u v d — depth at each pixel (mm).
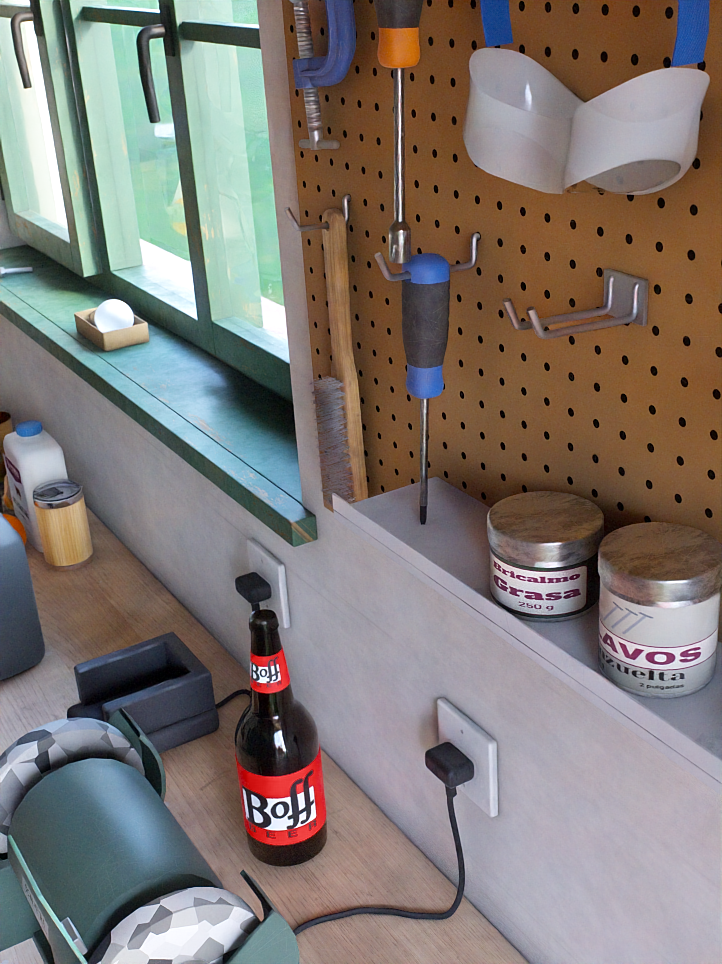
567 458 837
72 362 1812
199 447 1458
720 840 841
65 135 1970
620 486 796
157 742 1430
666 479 755
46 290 2135
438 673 1136
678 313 707
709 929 880
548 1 730
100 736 1107
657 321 724
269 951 917
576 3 710
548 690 979
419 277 829
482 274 864
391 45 763
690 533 714
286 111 1095
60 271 2248
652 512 775
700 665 698
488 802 1100
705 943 889
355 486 1084
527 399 858
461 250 879
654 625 682
